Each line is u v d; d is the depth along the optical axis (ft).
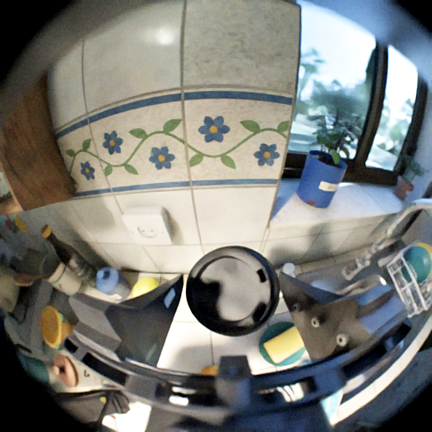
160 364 0.723
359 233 1.397
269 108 0.560
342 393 0.369
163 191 0.792
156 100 0.480
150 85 0.429
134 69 0.360
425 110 0.702
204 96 0.504
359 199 1.331
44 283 0.708
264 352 0.857
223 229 1.043
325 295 0.216
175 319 1.083
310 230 1.180
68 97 0.309
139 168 0.675
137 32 0.235
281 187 1.392
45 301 0.610
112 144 0.559
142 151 0.620
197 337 0.979
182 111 0.537
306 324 0.221
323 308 0.186
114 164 0.630
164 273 1.435
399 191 1.417
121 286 1.074
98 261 1.259
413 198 1.442
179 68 0.407
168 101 0.494
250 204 0.917
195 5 0.197
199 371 0.733
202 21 0.266
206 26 0.287
